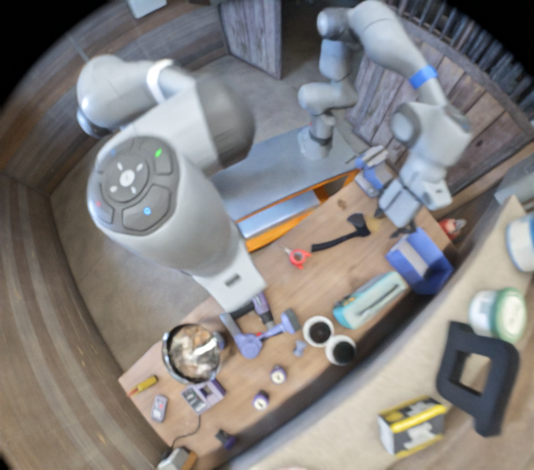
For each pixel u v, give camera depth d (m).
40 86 0.791
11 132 0.859
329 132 0.791
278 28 1.255
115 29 0.882
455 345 0.285
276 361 0.765
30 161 1.317
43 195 1.765
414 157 0.332
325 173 0.951
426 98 0.315
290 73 1.940
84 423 0.940
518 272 0.324
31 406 0.659
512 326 0.240
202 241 0.146
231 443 0.683
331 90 0.586
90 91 0.157
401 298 0.777
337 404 0.323
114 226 0.100
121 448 1.048
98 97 0.168
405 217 0.443
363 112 1.519
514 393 0.204
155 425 0.744
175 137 0.144
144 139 0.097
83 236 1.782
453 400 0.247
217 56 1.980
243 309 0.736
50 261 1.498
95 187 0.095
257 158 0.968
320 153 0.923
